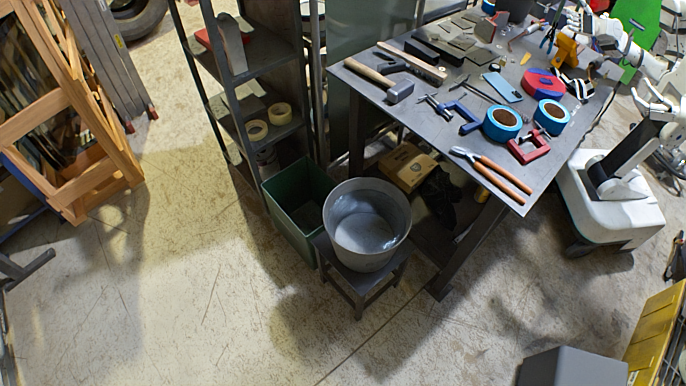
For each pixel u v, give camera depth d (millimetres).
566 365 952
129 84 1986
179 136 2079
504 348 1338
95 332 1302
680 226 1709
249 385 1239
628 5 2017
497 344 1351
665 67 956
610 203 1357
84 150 1654
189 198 1787
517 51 1213
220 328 1377
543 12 2035
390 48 1093
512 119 902
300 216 1730
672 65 936
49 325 1285
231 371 1268
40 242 1562
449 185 1528
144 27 2754
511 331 1383
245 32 1279
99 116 1390
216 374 1255
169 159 1958
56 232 1611
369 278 1113
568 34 1466
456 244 1389
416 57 1130
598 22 976
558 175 1595
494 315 1432
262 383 1247
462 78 1036
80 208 1561
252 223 1705
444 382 1261
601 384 898
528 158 837
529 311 1436
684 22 842
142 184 1839
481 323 1412
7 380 858
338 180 1880
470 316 1433
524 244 1652
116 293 1432
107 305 1390
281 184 1517
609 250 1620
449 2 1556
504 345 1346
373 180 1092
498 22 1283
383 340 1373
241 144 1384
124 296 1427
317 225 1701
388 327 1408
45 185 1310
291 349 1340
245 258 1587
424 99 992
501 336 1372
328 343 1362
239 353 1317
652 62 984
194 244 1620
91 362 1214
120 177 1758
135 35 2732
